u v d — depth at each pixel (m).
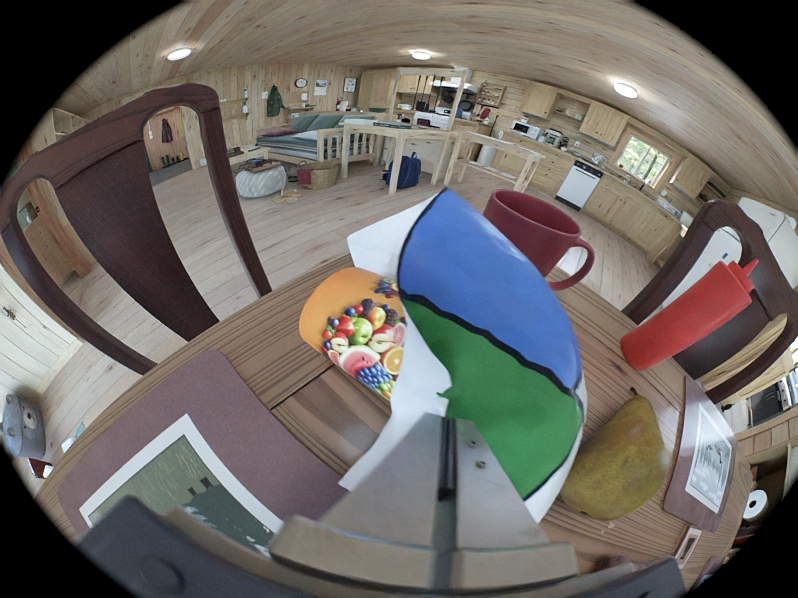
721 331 0.181
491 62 1.536
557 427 0.069
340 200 1.804
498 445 0.074
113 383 0.570
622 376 0.182
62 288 0.684
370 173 2.367
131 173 0.137
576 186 2.598
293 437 0.116
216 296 1.021
